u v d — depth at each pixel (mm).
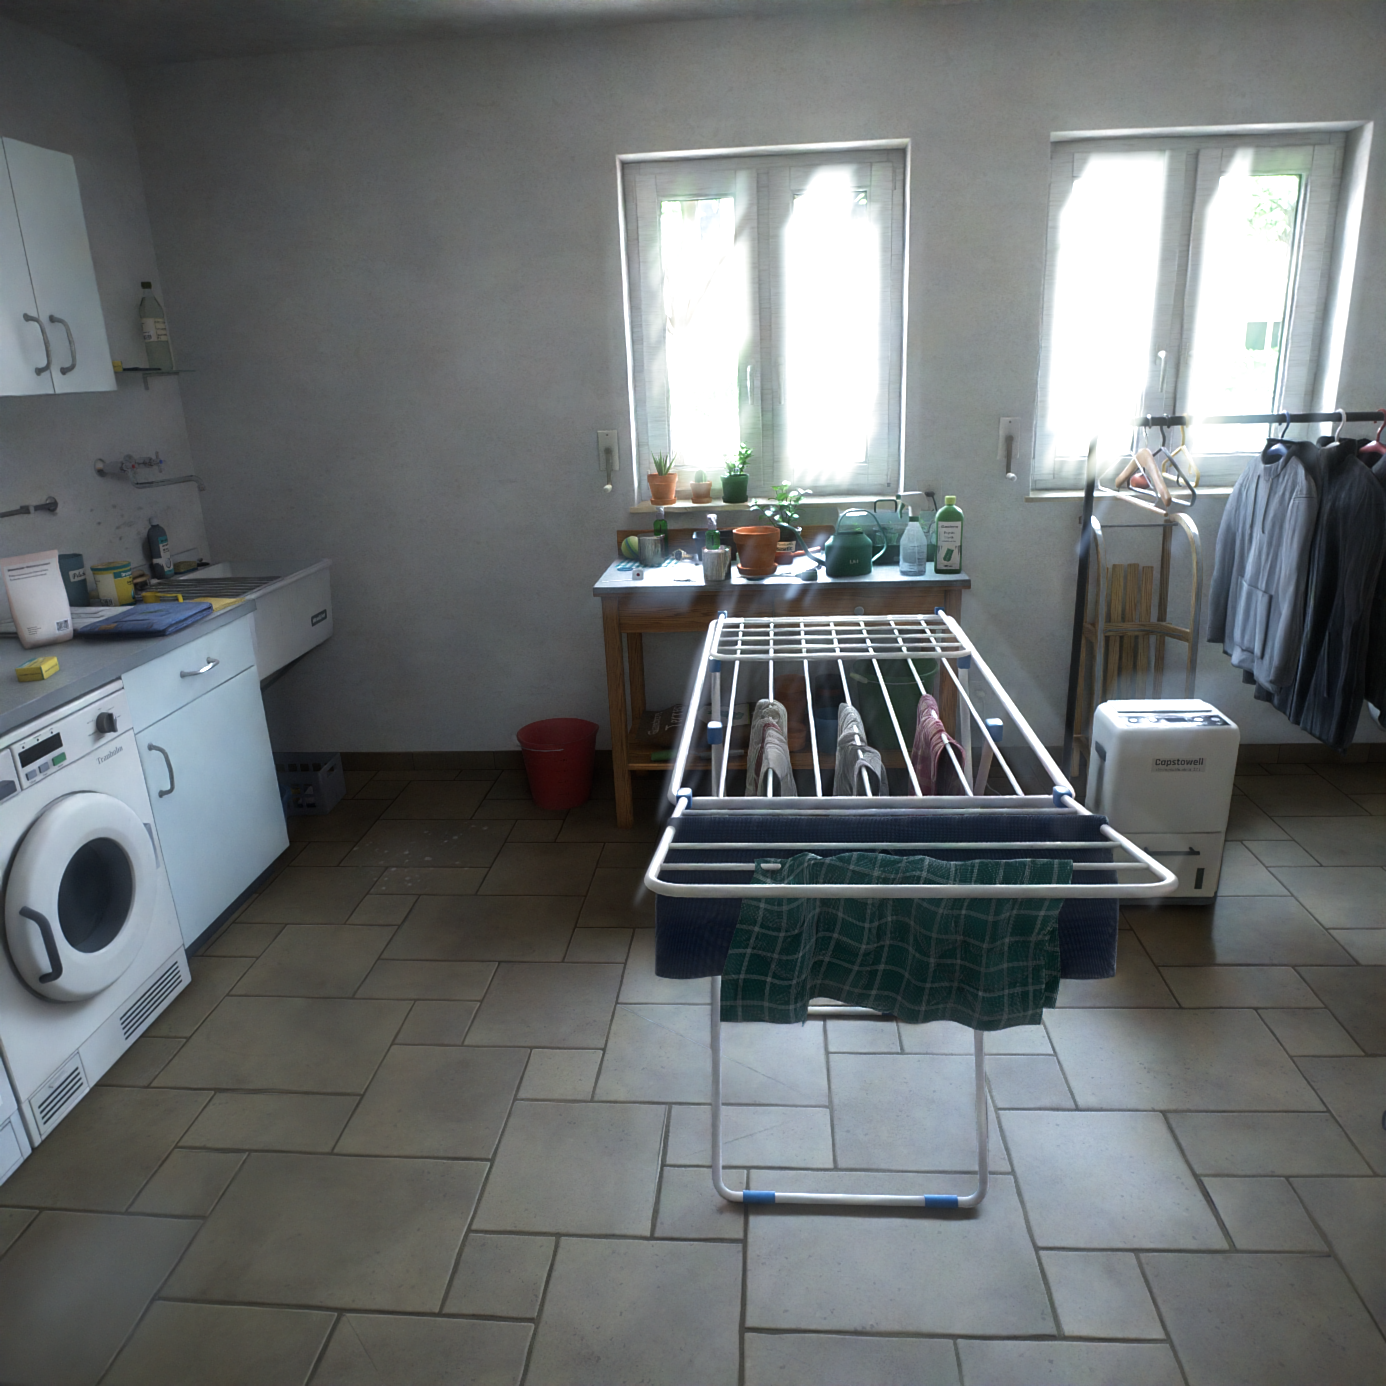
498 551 3637
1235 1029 2239
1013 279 3214
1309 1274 1627
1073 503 3426
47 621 2414
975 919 990
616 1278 1687
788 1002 1008
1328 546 2499
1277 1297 1590
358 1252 1754
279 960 2670
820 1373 1508
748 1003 1019
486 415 3483
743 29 3043
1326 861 2953
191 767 2590
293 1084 2190
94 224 3076
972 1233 1745
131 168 3256
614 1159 1949
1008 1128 1983
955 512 2985
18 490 2761
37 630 2396
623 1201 1847
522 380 3435
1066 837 1124
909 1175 1879
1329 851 3010
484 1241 1770
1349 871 2890
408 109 3186
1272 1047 2174
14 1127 1942
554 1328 1599
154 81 3211
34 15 2700
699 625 3121
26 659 2310
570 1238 1771
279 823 3049
